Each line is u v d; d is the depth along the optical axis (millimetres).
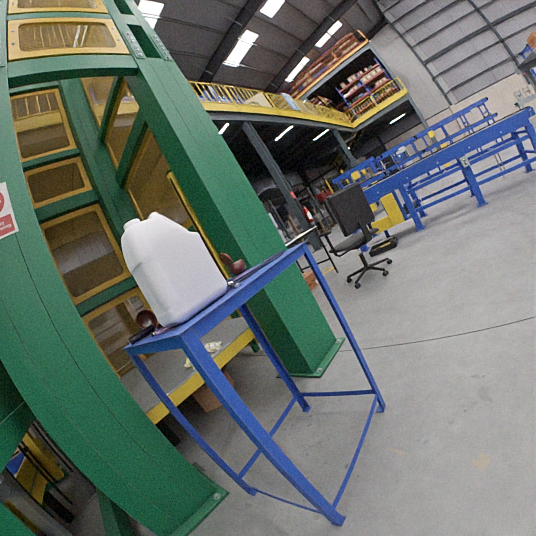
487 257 1390
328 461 798
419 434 681
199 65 10063
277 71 13806
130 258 507
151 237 507
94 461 618
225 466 791
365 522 476
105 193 2587
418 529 366
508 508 251
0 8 525
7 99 660
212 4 6834
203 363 439
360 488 609
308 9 9192
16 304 620
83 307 2231
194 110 1467
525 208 1517
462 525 299
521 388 526
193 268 559
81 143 2479
